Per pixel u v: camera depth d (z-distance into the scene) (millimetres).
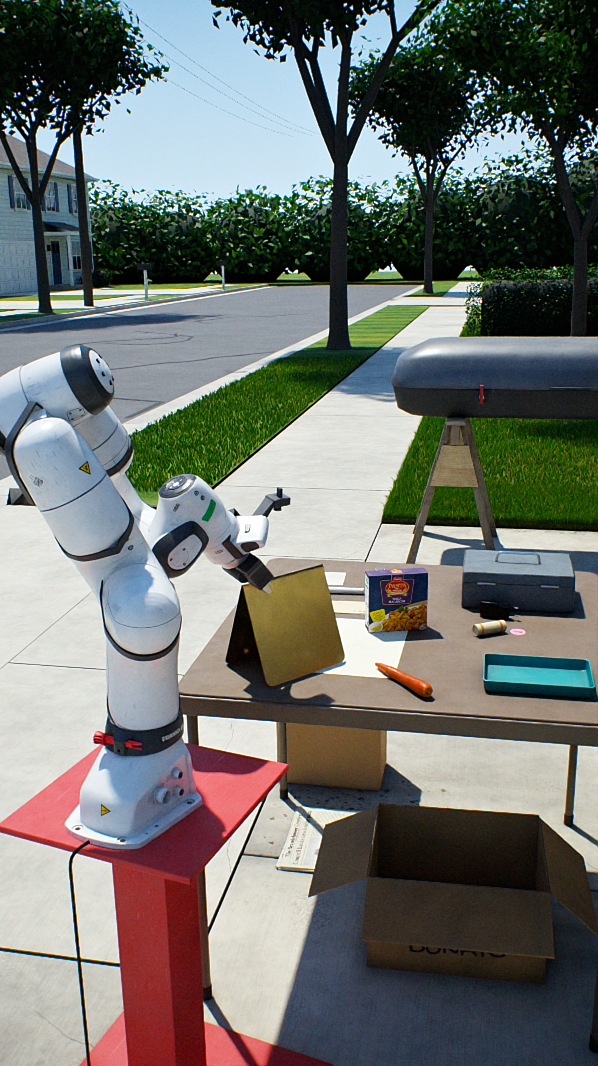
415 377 4584
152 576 1401
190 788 1533
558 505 5668
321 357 14092
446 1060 1867
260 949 2177
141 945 1585
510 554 2323
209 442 7839
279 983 2074
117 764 1460
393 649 1998
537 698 1770
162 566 1669
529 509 5636
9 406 1376
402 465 6785
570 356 4442
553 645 2006
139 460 7175
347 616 2186
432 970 2091
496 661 1909
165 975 1581
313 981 2078
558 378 4438
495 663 1908
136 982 1613
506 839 2294
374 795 2789
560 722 1687
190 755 1674
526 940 1912
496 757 2986
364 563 2556
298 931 2233
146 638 1353
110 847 1414
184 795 1524
